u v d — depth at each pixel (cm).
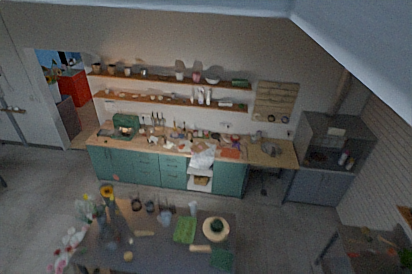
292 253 323.0
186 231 245.4
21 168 435.1
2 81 399.4
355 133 308.8
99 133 373.8
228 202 390.7
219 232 244.2
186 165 365.5
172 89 365.3
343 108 346.3
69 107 493.0
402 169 257.1
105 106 401.9
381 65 38.5
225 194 391.4
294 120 369.3
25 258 302.1
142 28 316.2
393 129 277.7
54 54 758.9
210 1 111.1
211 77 341.5
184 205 381.8
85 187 404.1
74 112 511.0
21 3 317.7
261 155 355.5
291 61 316.0
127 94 374.2
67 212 361.4
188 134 393.4
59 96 464.0
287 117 357.3
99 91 378.9
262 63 322.8
